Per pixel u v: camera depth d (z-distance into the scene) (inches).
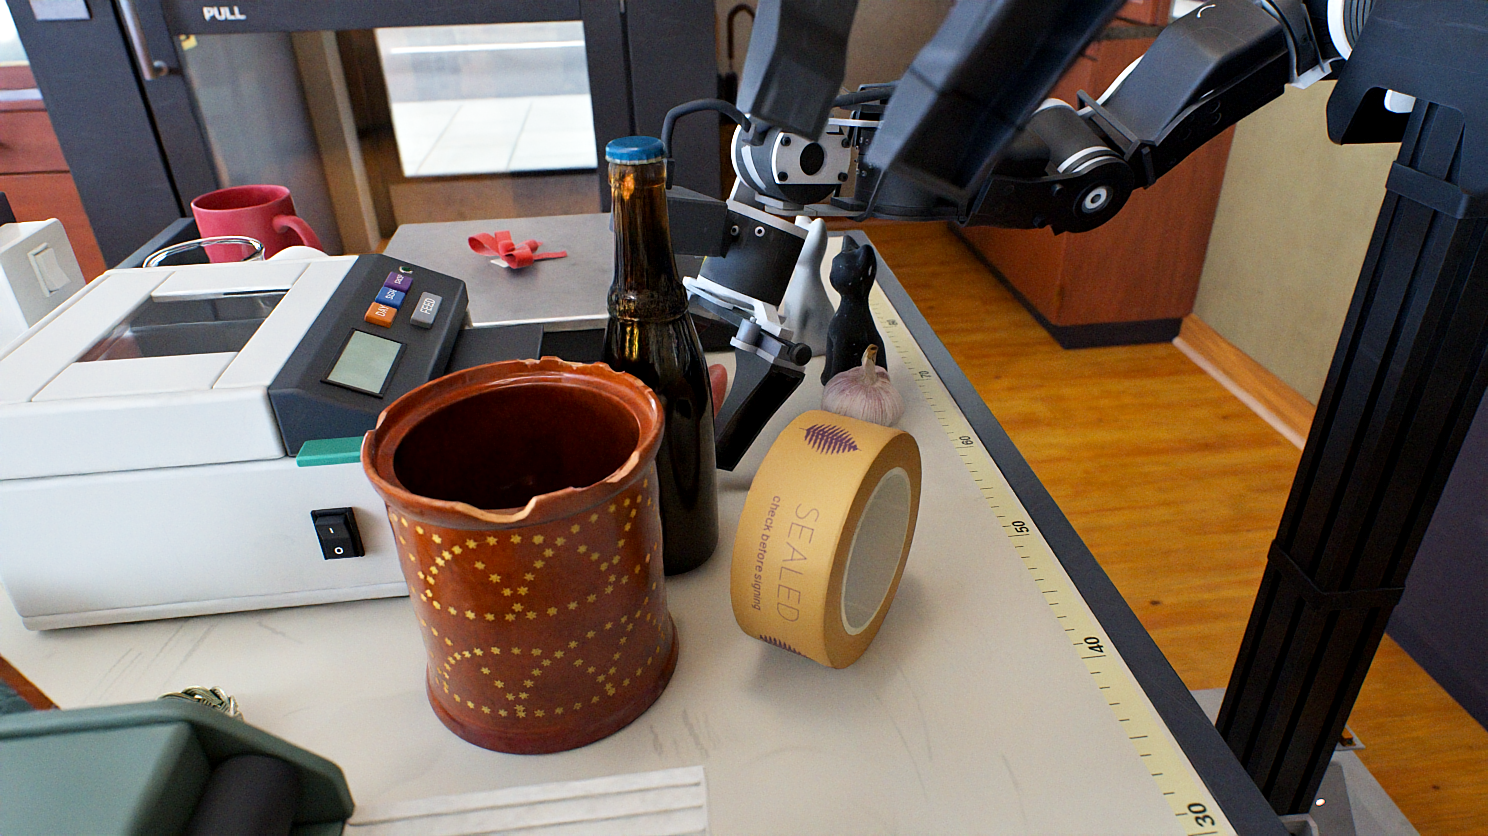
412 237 34.55
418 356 20.01
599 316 28.03
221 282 21.99
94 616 19.09
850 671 18.05
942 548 21.29
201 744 10.77
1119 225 102.59
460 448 17.78
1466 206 20.49
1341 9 22.82
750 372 21.84
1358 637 27.48
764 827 15.11
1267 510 82.17
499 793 11.94
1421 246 21.80
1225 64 24.16
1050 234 106.24
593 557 15.02
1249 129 96.60
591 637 15.74
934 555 21.08
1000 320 118.21
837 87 10.88
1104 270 105.07
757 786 15.80
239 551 18.76
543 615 15.08
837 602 16.22
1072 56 7.87
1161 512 82.20
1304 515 26.55
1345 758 36.54
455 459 17.76
